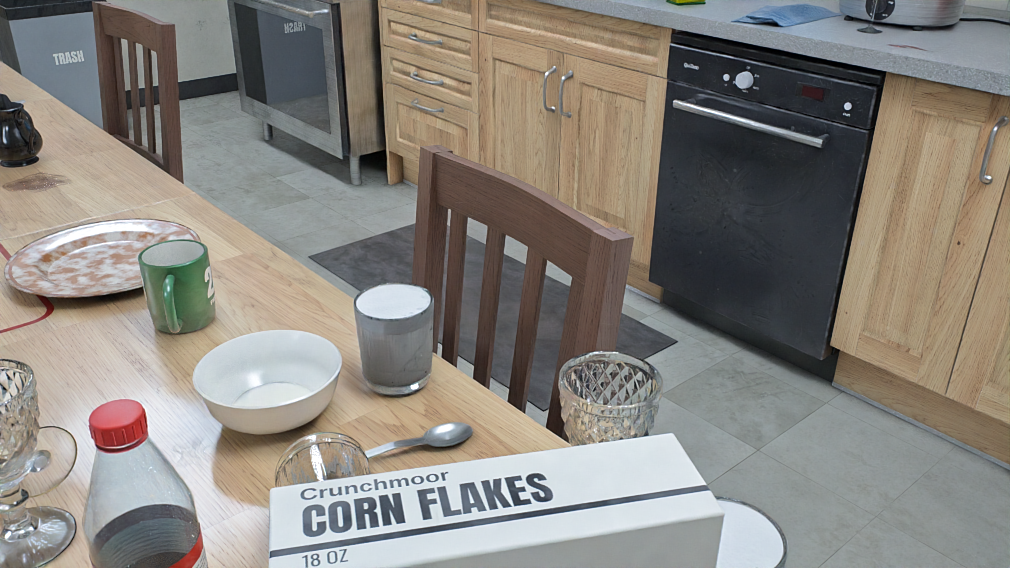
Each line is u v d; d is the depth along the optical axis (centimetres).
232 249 132.4
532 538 37.0
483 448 90.3
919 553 182.6
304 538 36.8
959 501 197.0
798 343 233.1
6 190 152.8
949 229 195.3
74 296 114.1
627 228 271.5
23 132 161.1
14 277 119.2
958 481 203.1
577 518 38.1
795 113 213.8
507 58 289.3
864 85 198.2
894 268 207.4
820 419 224.1
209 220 142.1
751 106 222.5
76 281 121.4
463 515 38.1
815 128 210.8
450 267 130.3
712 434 218.0
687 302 270.4
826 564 179.5
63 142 176.3
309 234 322.9
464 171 120.8
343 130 351.6
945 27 214.9
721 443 214.8
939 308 201.8
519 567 37.1
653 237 261.6
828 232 216.4
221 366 95.7
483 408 96.6
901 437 217.8
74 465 87.2
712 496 39.4
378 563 35.6
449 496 39.2
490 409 96.5
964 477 204.4
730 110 227.6
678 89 238.4
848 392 234.6
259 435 91.9
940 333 203.4
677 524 38.1
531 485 39.9
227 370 96.4
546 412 225.5
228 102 477.2
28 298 118.0
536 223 111.6
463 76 309.8
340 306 116.9
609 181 270.5
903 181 200.1
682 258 255.3
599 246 99.8
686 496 39.4
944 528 189.3
